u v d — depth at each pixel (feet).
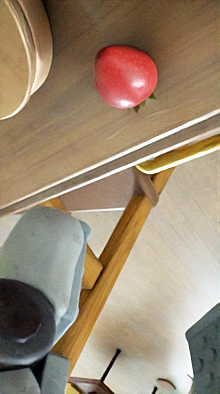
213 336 0.286
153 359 7.420
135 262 5.651
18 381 0.165
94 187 2.670
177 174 4.264
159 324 6.488
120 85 0.503
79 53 0.594
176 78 0.552
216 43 0.498
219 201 4.256
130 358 7.832
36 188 0.860
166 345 6.848
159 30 0.519
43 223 0.233
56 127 0.715
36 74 0.597
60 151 0.751
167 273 5.492
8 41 0.543
